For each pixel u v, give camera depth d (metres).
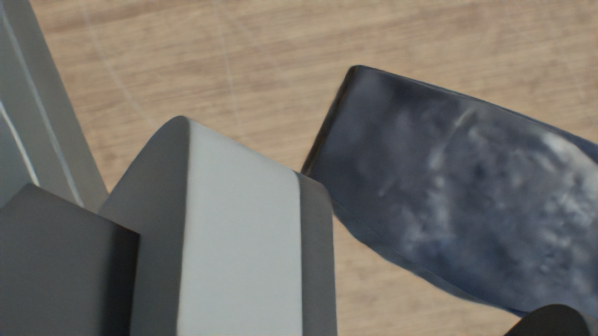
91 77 0.284
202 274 0.054
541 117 0.270
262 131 0.280
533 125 0.264
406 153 0.269
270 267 0.056
